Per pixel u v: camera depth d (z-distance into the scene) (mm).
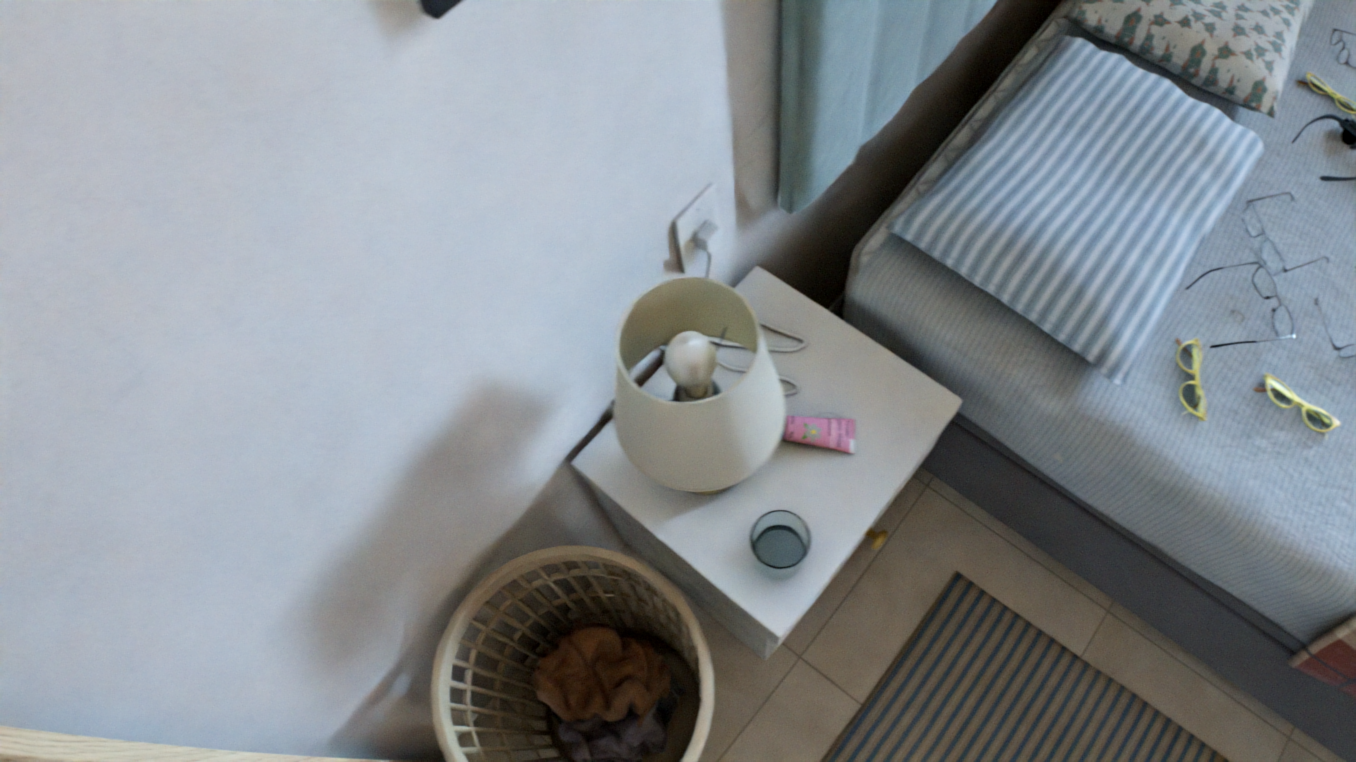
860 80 1052
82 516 518
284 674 858
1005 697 1398
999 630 1458
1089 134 1142
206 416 574
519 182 728
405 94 564
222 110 452
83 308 442
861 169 1475
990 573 1516
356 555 852
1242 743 1294
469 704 1118
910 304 1152
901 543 1567
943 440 1377
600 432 1149
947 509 1588
